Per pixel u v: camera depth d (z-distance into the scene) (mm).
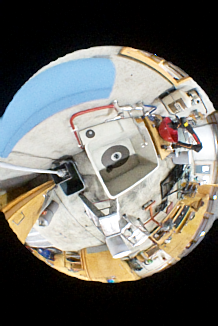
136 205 1639
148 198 1757
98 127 496
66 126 327
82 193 1202
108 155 848
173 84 106
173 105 228
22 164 283
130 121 575
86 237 1252
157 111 563
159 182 1877
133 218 1637
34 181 947
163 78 93
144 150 788
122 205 1519
